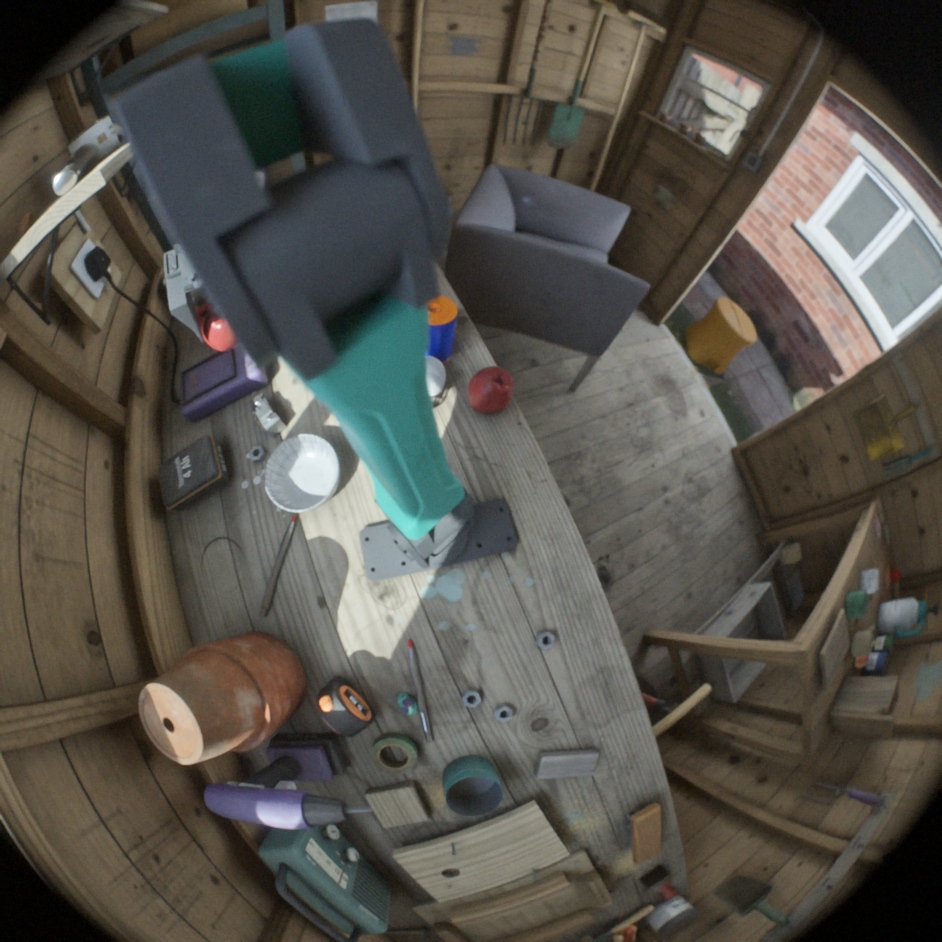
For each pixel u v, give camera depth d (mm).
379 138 71
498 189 1037
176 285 248
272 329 93
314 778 278
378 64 51
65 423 250
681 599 1293
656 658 1200
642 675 1175
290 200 73
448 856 257
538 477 478
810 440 1061
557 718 372
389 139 73
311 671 368
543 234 1280
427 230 103
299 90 58
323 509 437
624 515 1397
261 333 88
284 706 287
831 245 958
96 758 114
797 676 756
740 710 855
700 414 1633
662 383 1665
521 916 210
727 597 1307
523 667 394
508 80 815
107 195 248
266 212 71
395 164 84
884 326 804
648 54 575
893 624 371
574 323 1144
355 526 434
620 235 1761
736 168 771
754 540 1419
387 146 74
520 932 186
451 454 478
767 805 332
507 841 271
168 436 445
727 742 737
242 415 469
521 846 267
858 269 829
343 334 126
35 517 173
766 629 1008
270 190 72
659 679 1168
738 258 1853
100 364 340
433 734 355
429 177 89
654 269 1657
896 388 497
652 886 216
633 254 1750
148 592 307
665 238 1453
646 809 289
